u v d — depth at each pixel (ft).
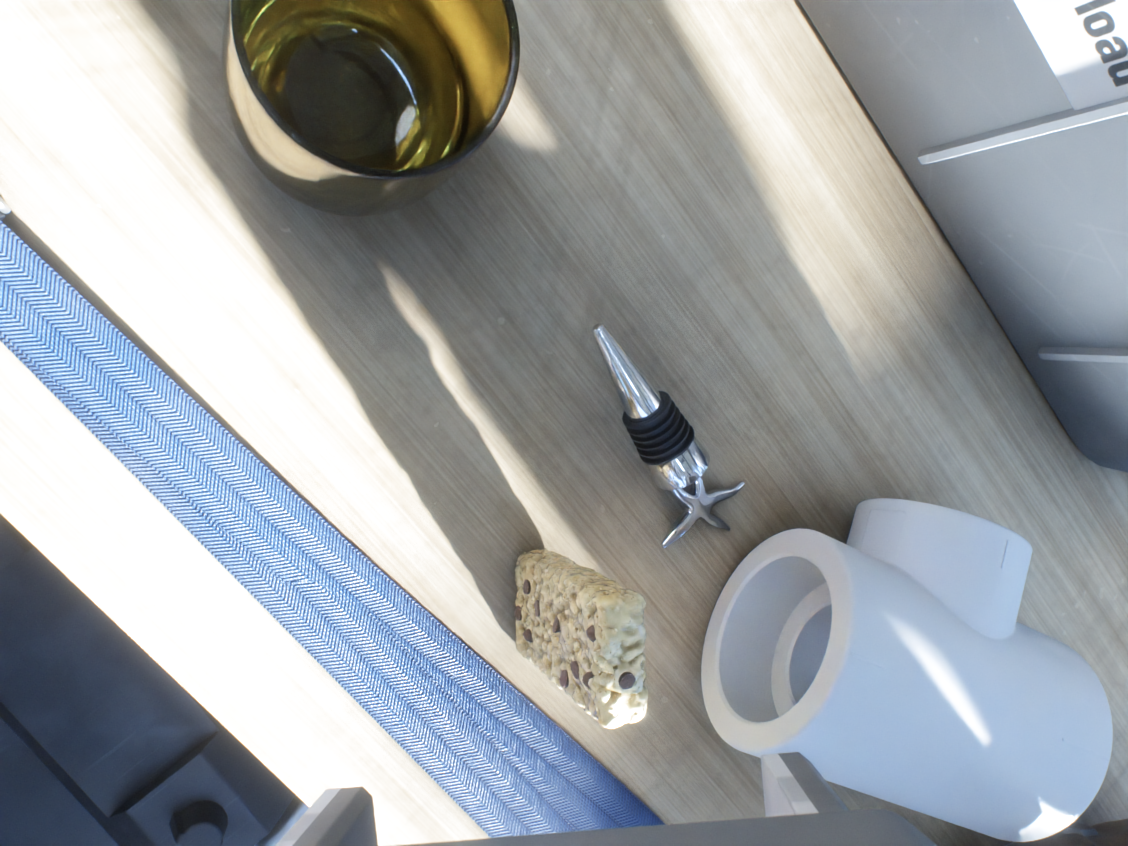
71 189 0.997
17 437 0.993
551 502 1.200
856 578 1.076
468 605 1.170
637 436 1.173
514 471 1.181
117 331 0.999
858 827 0.373
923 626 1.091
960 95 1.152
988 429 1.434
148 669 2.916
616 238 1.210
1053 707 1.146
